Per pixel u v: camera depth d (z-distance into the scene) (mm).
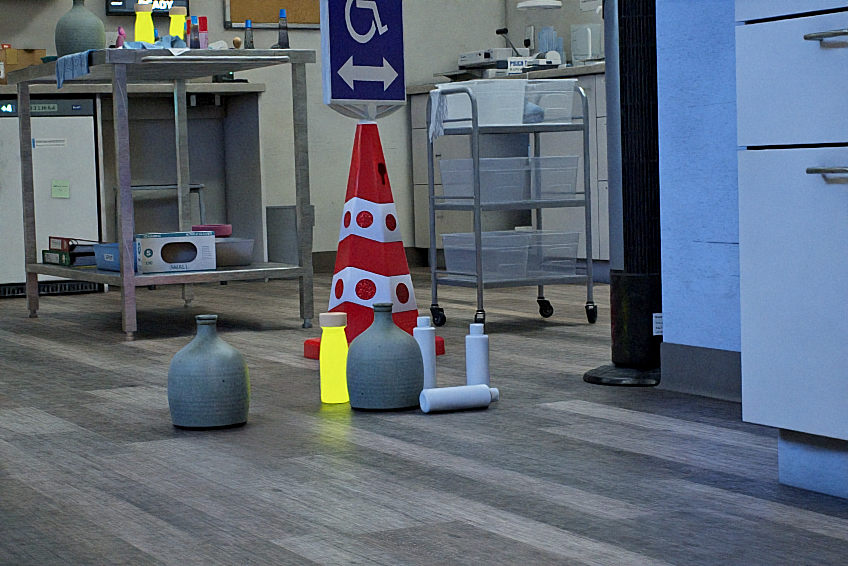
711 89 3762
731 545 2357
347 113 4737
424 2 8954
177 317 6324
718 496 2699
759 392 2711
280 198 8640
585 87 7344
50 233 7627
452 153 8547
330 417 3679
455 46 9047
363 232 4760
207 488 2899
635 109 4061
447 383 4188
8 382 4481
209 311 6551
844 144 2801
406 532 2504
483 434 3386
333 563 2322
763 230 2680
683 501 2668
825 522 2486
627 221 4074
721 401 3740
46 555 2425
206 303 6951
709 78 3767
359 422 3594
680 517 2551
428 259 8987
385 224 4770
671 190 3913
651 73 4045
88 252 6215
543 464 3031
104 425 3662
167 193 8374
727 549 2334
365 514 2643
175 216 8397
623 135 4064
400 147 8928
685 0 3827
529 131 5451
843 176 2512
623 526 2500
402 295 4783
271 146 8606
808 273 2592
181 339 5490
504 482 2872
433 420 3591
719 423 3434
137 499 2820
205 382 3529
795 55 2590
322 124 8725
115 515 2694
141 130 8302
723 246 3756
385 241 4759
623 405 3725
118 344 5390
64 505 2788
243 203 8302
